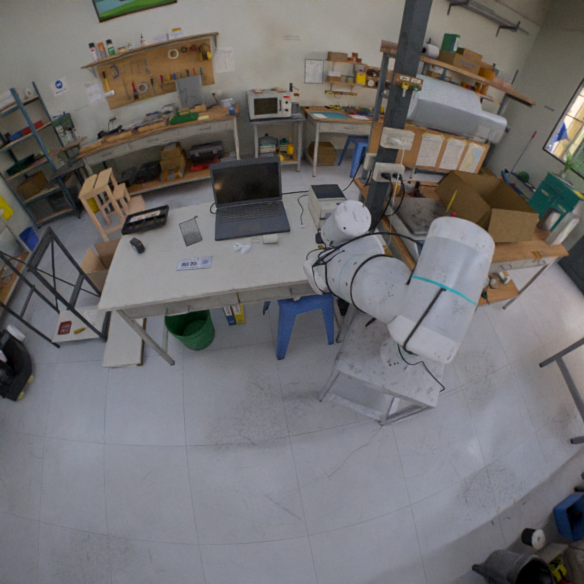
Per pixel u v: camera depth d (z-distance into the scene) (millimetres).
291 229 1090
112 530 854
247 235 1051
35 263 879
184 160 2587
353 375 883
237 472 1150
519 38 1453
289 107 2160
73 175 2440
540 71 1563
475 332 1616
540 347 1498
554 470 926
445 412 1301
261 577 793
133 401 1342
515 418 1203
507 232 899
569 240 2002
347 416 1333
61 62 1307
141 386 1403
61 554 693
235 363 1520
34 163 1841
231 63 1917
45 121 1715
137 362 1395
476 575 673
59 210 2497
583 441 906
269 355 1553
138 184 2469
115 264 989
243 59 1903
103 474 1047
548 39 1271
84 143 2160
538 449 1040
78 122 1916
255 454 1212
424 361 903
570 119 2253
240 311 1547
